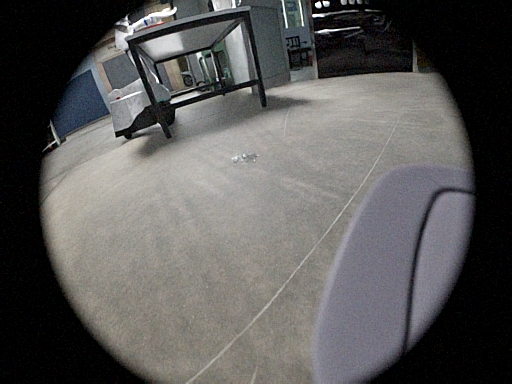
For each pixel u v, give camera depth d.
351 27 1.793
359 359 0.055
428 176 0.120
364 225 0.099
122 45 1.450
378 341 0.059
